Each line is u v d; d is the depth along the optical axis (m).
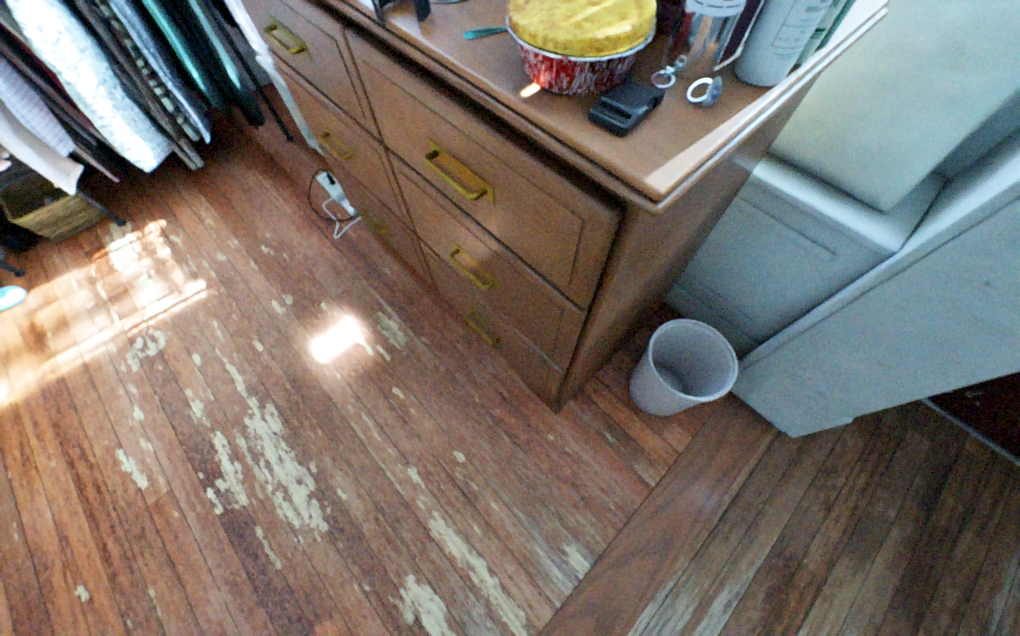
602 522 0.872
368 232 1.289
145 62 1.058
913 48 0.537
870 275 0.595
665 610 0.794
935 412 0.990
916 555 0.839
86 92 0.988
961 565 0.830
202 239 1.277
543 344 0.656
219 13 1.325
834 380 0.753
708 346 0.876
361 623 0.785
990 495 0.896
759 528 0.865
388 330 1.110
